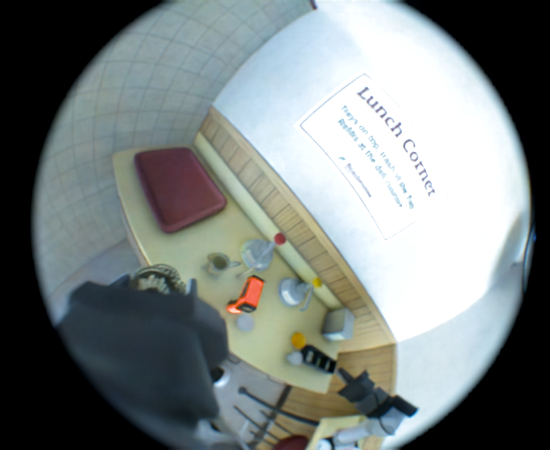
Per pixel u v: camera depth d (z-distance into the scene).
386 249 0.519
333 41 0.230
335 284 0.688
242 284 0.490
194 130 0.632
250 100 0.489
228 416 0.367
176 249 0.380
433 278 0.439
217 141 0.632
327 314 0.702
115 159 0.272
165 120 0.418
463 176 0.237
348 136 0.420
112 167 0.319
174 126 0.495
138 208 0.323
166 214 0.386
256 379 0.814
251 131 0.554
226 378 0.582
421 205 0.386
